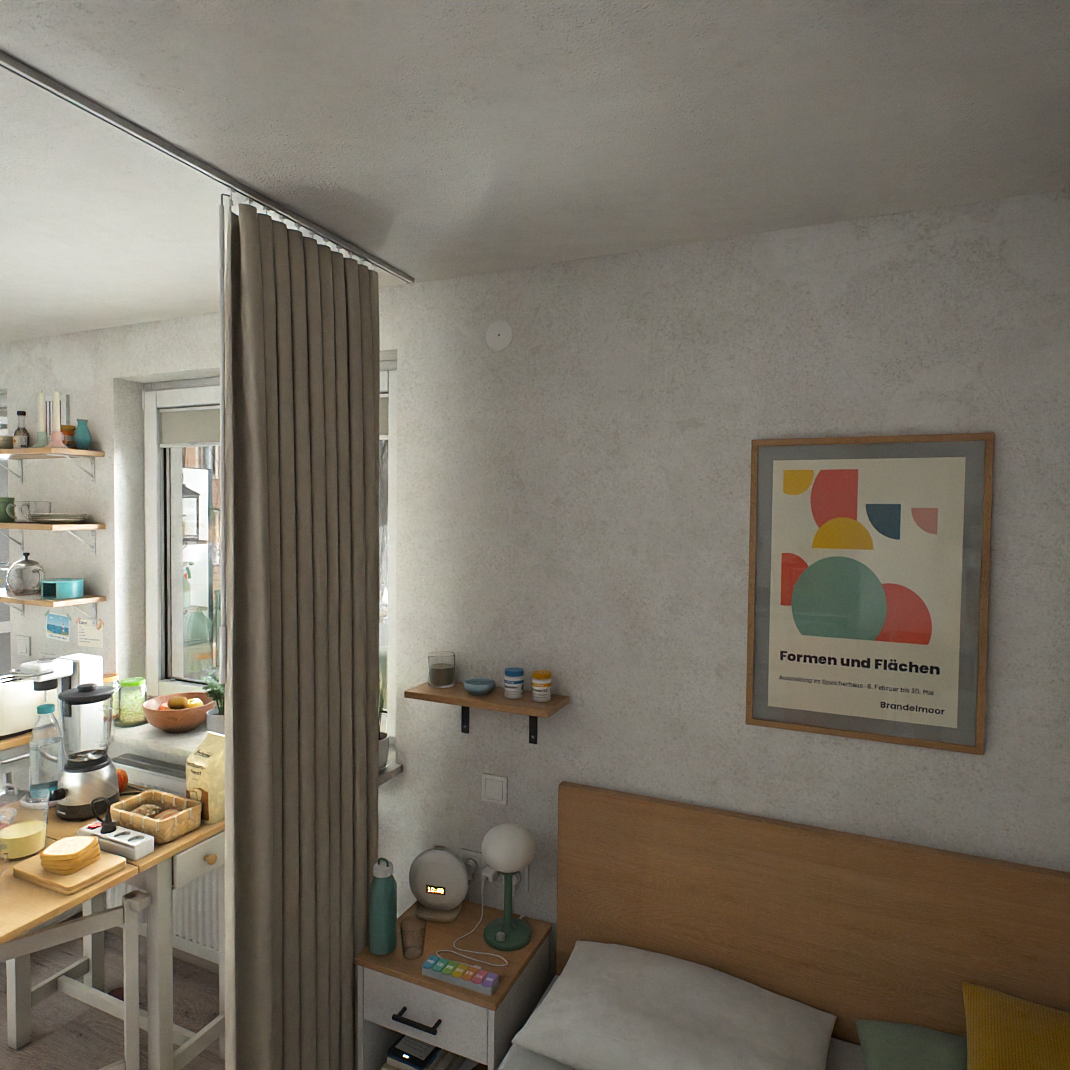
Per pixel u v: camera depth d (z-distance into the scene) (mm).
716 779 1762
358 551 1778
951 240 1525
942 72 1062
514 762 1994
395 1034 1898
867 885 1572
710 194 1478
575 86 1107
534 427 1941
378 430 1870
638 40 997
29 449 2544
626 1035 1446
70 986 2209
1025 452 1480
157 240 1768
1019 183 1414
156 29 985
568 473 1904
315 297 1622
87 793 2026
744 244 1701
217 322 2419
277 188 1472
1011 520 1493
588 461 1879
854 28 967
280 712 1548
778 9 932
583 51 1022
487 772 2031
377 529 1883
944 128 1215
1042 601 1475
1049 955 1436
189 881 1912
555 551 1925
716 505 1745
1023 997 1456
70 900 1619
